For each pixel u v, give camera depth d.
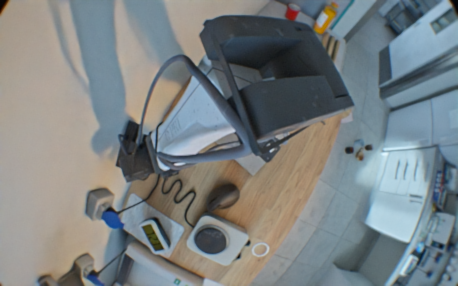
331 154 1.421
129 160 0.267
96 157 0.295
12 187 0.073
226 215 0.509
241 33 0.083
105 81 0.226
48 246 0.154
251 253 0.499
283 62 0.117
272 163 0.520
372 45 1.535
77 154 0.230
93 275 0.275
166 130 0.179
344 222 1.373
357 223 1.369
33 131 0.109
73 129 0.198
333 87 0.100
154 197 0.512
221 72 0.102
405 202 0.793
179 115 0.146
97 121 0.256
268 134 0.079
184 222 0.507
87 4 0.092
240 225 0.507
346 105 0.097
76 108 0.187
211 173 0.518
